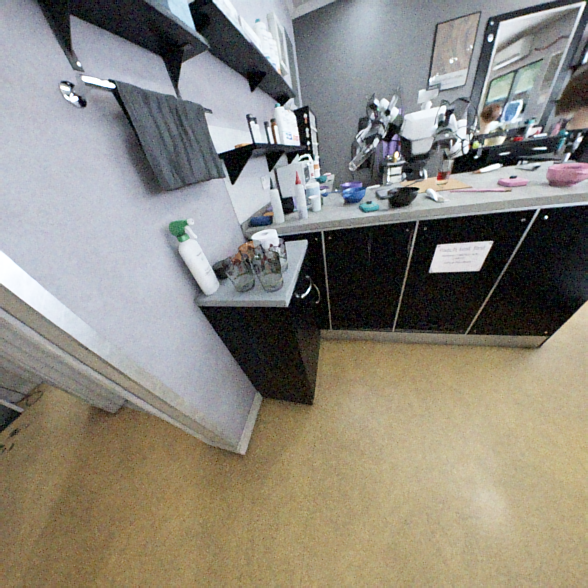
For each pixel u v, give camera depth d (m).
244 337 0.712
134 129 0.402
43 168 0.300
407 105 2.360
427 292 0.936
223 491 0.794
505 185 0.740
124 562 0.659
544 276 0.758
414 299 0.980
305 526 0.670
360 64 2.223
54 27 0.299
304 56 2.279
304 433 0.919
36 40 0.281
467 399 0.891
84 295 0.355
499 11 1.744
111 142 0.400
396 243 0.816
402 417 0.891
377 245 0.841
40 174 0.297
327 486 0.749
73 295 0.339
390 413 0.915
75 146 0.341
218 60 0.772
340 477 0.764
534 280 0.779
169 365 0.534
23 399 1.427
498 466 0.687
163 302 0.523
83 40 0.343
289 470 0.814
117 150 0.412
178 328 0.569
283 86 1.238
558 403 0.793
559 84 1.929
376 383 1.045
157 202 0.510
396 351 1.177
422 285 0.918
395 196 0.758
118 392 0.550
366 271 0.938
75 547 0.707
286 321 0.596
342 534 0.637
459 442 0.772
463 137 1.169
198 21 0.550
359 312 1.126
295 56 2.246
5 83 0.254
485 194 0.714
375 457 0.793
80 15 0.328
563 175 0.617
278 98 1.453
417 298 0.972
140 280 0.462
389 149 2.649
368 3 1.912
